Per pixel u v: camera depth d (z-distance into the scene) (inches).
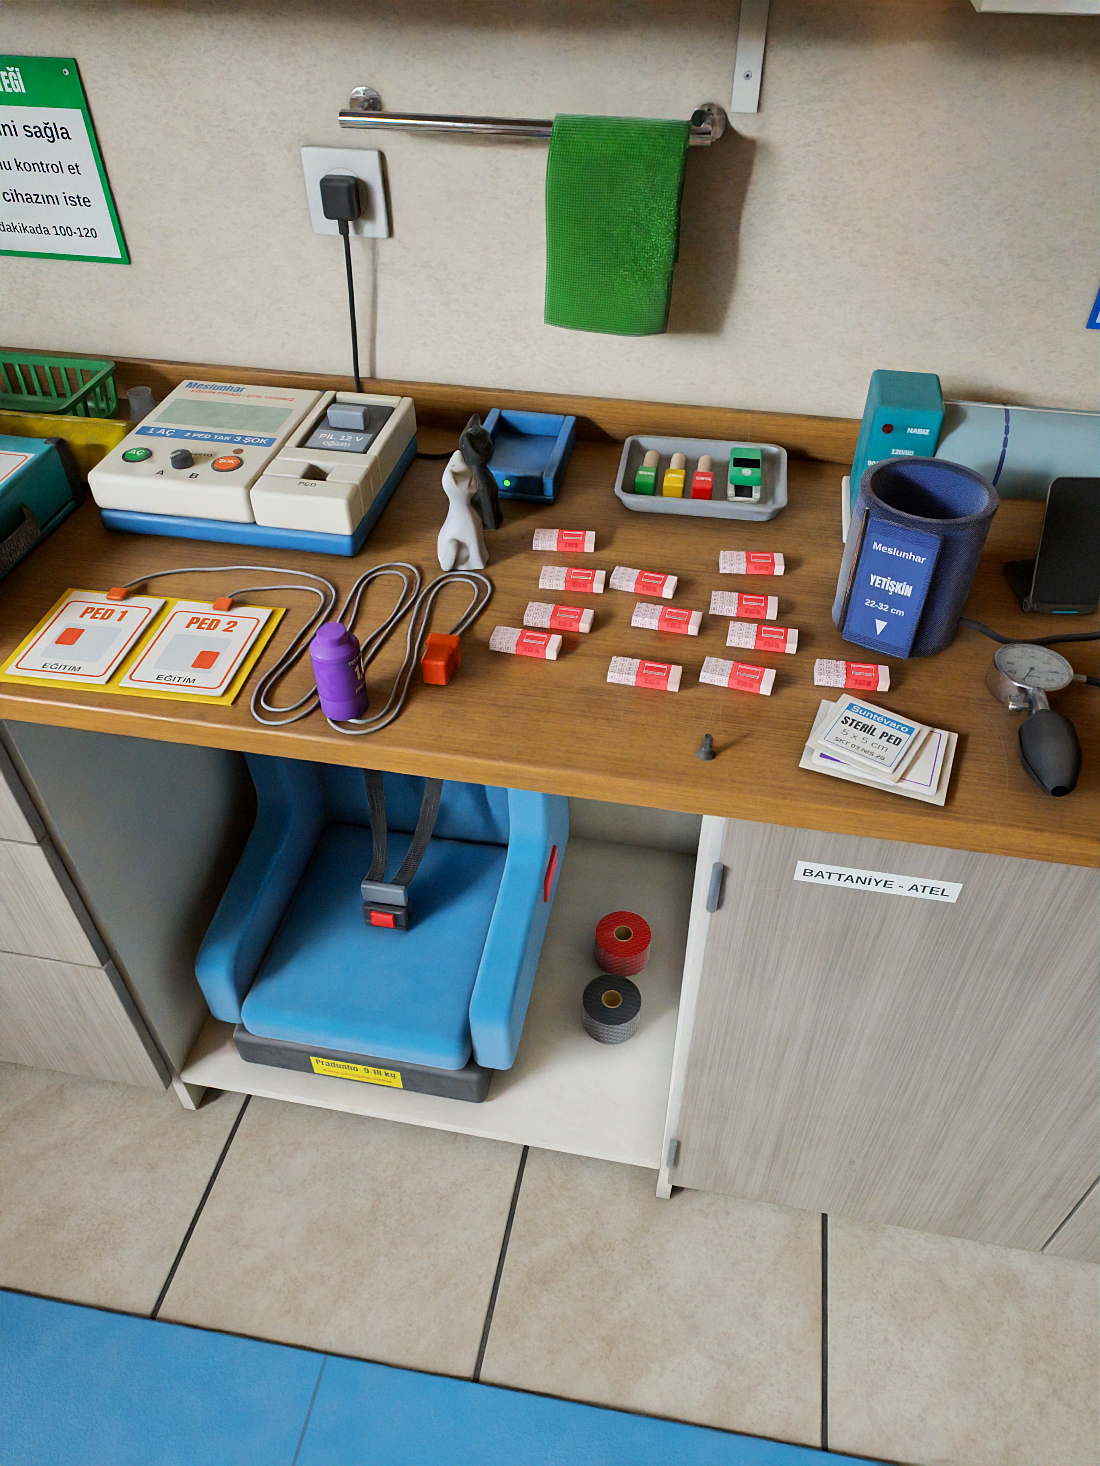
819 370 43.95
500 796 56.94
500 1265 51.26
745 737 33.09
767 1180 48.53
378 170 41.49
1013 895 32.60
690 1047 42.05
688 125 36.54
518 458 45.27
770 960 37.16
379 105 40.06
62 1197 53.58
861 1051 39.96
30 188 44.79
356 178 41.83
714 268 41.96
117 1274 50.85
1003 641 35.81
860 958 36.14
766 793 31.29
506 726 33.45
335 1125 56.43
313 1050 52.59
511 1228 52.56
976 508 34.81
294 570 39.67
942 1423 46.34
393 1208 53.20
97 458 42.68
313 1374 47.32
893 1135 43.71
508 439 46.48
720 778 31.75
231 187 43.35
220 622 37.12
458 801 57.87
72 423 43.09
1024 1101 40.20
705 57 37.17
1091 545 36.66
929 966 35.73
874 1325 49.25
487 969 50.07
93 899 44.39
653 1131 52.20
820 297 41.96
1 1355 47.87
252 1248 51.75
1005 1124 41.54
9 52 41.40
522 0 37.04
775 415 45.16
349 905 56.15
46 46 40.99
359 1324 49.24
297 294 45.95
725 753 32.55
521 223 42.17
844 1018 38.71
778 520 42.58
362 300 45.59
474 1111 52.96
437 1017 51.14
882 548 33.49
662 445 45.81
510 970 50.01
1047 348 41.66
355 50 39.08
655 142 36.76
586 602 38.40
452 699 34.41
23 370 50.55
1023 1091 39.75
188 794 51.54
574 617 37.00
